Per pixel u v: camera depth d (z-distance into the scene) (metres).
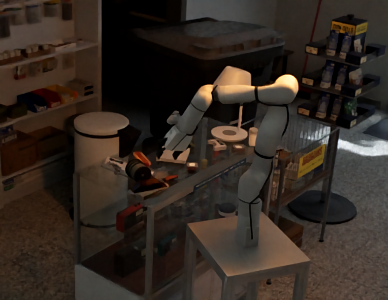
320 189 5.218
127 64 7.842
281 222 4.424
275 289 4.009
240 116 3.602
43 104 4.787
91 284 3.295
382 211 4.950
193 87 4.697
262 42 4.823
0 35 4.495
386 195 5.185
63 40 4.905
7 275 3.996
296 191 3.985
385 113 6.810
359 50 4.358
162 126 5.084
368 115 4.618
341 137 6.185
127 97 6.844
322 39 7.058
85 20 4.974
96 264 3.330
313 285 4.066
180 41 4.671
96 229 4.515
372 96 6.911
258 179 2.760
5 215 4.618
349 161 5.717
